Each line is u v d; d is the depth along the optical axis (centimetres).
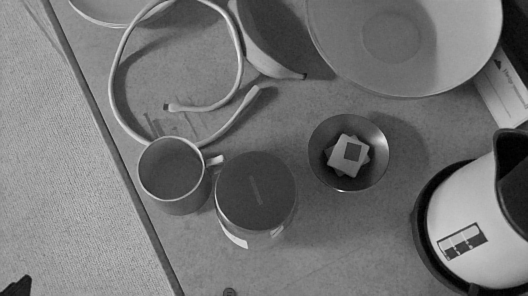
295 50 84.3
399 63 81.5
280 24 85.7
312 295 73.7
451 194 66.5
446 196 67.9
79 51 85.1
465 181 63.6
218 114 81.6
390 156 79.1
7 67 184.7
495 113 79.9
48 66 184.5
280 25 85.7
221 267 75.1
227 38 85.2
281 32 85.3
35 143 176.6
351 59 80.5
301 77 81.1
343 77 73.1
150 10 84.1
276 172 64.5
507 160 70.3
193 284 74.5
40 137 177.2
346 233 76.0
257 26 85.7
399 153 79.2
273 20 85.9
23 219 169.5
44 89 182.1
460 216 63.3
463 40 79.6
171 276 74.9
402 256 74.9
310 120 81.0
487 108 80.9
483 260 63.0
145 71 83.9
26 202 171.0
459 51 79.2
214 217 77.1
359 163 77.2
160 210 77.6
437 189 72.8
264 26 85.7
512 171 55.7
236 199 63.6
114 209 169.8
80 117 178.9
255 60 80.7
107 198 170.8
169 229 76.7
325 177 76.8
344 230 76.2
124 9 84.7
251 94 81.1
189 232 76.6
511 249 57.3
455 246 66.1
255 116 81.3
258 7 86.7
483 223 58.9
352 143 78.0
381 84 78.2
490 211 57.1
